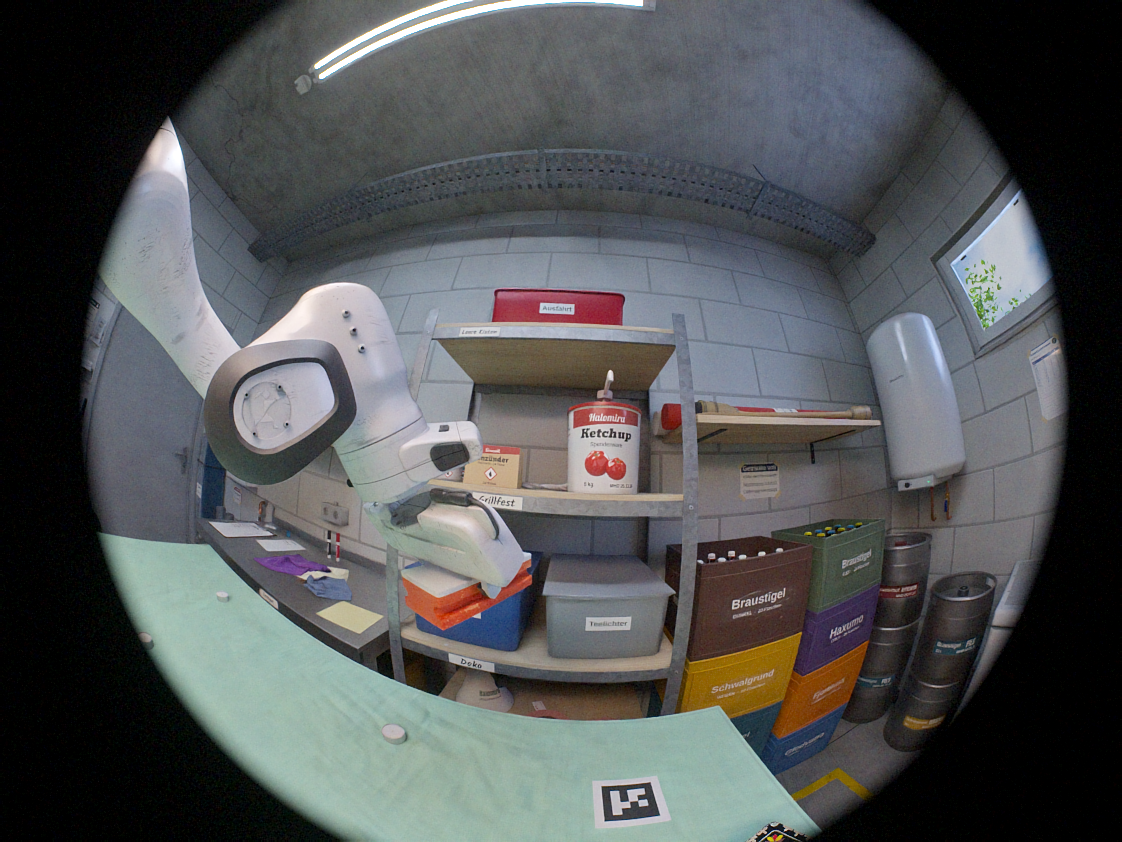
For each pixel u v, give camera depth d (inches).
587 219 55.80
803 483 37.53
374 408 6.97
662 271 50.68
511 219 56.35
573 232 54.37
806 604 20.44
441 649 17.13
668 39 17.92
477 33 17.13
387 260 54.19
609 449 24.93
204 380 3.95
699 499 37.70
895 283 33.22
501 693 22.64
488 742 8.58
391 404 7.45
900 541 25.03
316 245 56.49
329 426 5.33
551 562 29.54
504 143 40.06
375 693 9.83
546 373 37.64
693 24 14.00
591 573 25.95
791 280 51.39
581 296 31.28
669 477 38.85
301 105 16.84
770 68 16.95
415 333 47.08
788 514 36.14
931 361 21.25
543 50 21.86
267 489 36.92
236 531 21.43
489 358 33.78
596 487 24.13
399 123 31.06
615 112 33.44
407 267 52.83
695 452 22.43
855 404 41.76
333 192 41.74
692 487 21.53
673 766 6.44
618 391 42.11
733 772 4.60
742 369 44.06
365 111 25.71
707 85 24.69
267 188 30.80
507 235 54.53
